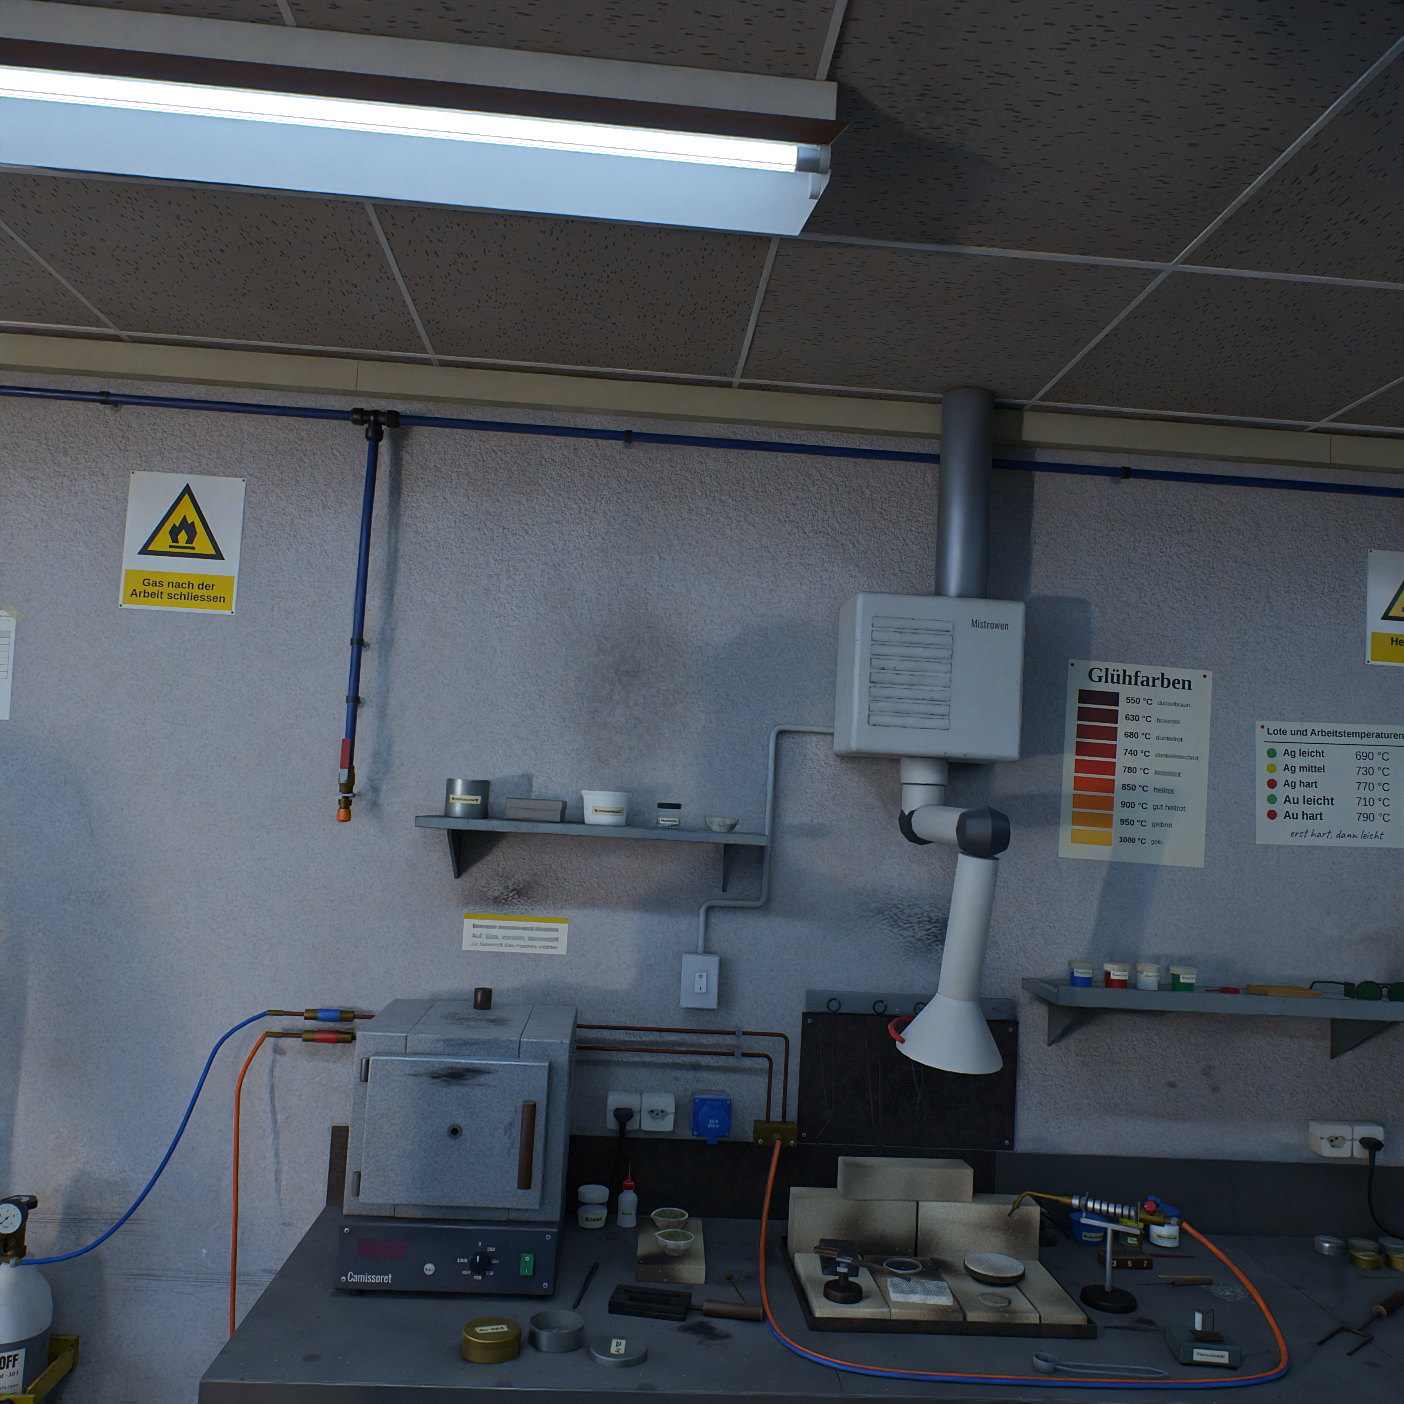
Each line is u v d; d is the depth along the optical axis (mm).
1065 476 2515
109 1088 2305
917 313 2041
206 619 2379
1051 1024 2410
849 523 2478
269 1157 2315
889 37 1324
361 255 1936
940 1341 1857
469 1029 2017
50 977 2312
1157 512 2522
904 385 2387
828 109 1397
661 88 1382
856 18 1295
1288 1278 2202
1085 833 2462
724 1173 2361
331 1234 2160
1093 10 1262
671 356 2302
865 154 1561
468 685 2403
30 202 1816
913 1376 1722
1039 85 1395
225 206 1795
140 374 2367
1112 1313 2000
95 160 1469
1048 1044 2420
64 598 2364
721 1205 2357
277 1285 1929
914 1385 1710
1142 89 1392
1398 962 2488
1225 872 2478
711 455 2469
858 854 2431
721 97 1387
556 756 2405
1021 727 2471
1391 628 2536
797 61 1371
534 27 1336
